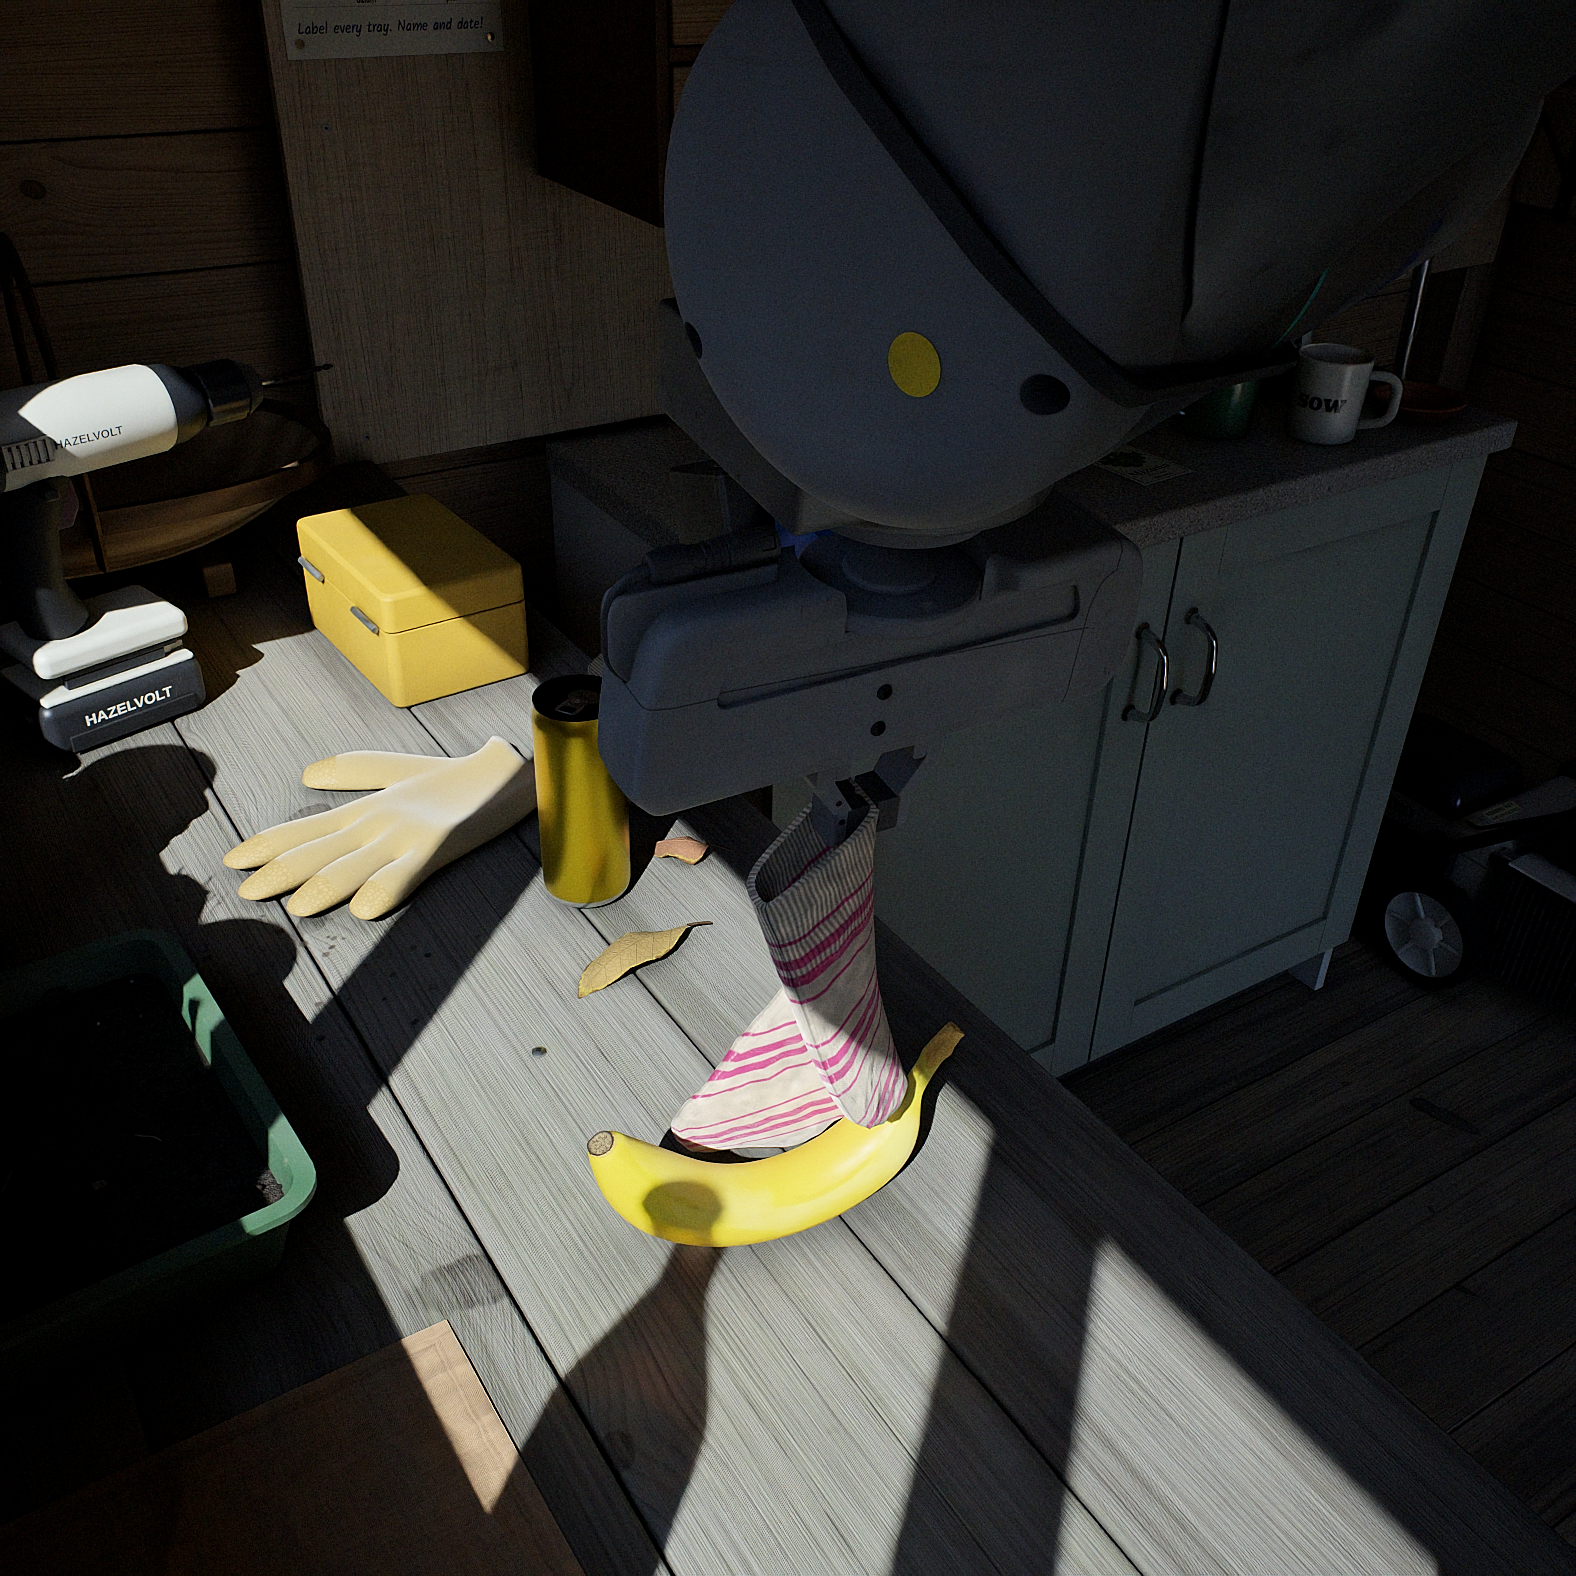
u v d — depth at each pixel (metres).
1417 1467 0.616
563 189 1.513
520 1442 0.614
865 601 0.495
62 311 1.400
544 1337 0.656
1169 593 1.611
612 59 1.305
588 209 1.537
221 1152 0.689
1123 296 0.239
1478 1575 0.580
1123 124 0.223
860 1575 0.572
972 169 0.237
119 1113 0.707
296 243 1.405
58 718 1.020
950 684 0.533
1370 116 0.222
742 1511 0.591
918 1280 0.686
